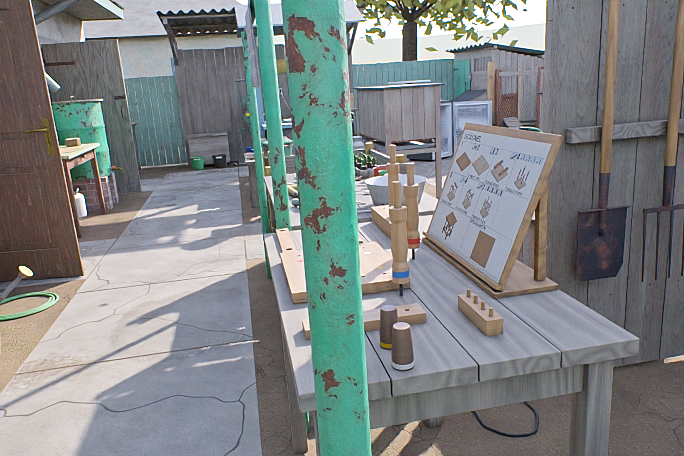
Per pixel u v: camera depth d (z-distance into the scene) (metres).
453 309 1.084
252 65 2.035
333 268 0.440
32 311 3.249
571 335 0.948
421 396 0.911
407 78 9.920
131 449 1.938
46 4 6.992
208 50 9.013
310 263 0.447
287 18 0.401
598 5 1.851
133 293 3.462
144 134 9.263
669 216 2.106
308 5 0.391
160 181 7.830
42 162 3.647
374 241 1.576
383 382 0.846
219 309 3.118
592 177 2.000
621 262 2.034
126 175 6.958
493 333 0.965
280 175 1.720
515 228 1.123
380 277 1.212
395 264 1.142
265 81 1.650
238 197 6.303
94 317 3.124
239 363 2.492
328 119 0.412
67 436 2.038
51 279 3.844
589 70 1.900
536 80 8.605
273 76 1.648
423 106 5.304
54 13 5.688
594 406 0.971
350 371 0.465
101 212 5.886
